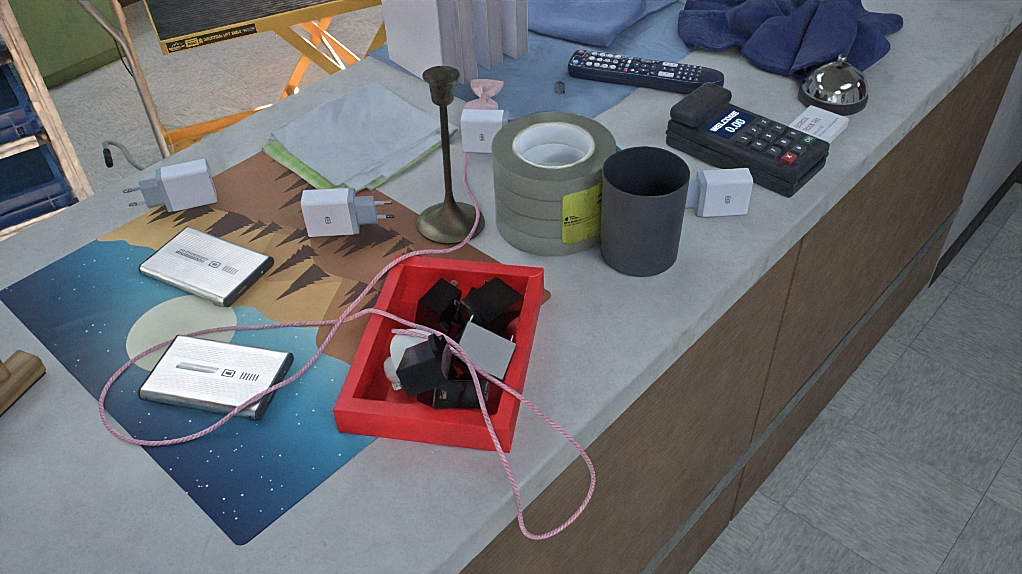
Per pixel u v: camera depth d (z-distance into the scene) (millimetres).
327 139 1069
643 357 809
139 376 811
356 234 951
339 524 691
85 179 2070
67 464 742
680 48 1228
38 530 696
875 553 1764
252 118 1135
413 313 857
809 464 1926
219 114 3076
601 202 893
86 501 714
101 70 3340
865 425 1997
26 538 691
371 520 693
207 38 2174
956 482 1879
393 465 730
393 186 1016
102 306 882
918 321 2230
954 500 1847
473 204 986
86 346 841
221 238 954
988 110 1779
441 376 697
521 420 760
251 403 766
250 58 3366
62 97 3201
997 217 2520
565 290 878
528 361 802
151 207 990
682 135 1030
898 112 1093
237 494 712
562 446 741
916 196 1636
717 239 927
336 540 681
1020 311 2243
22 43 1827
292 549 676
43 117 1935
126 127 3035
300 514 699
